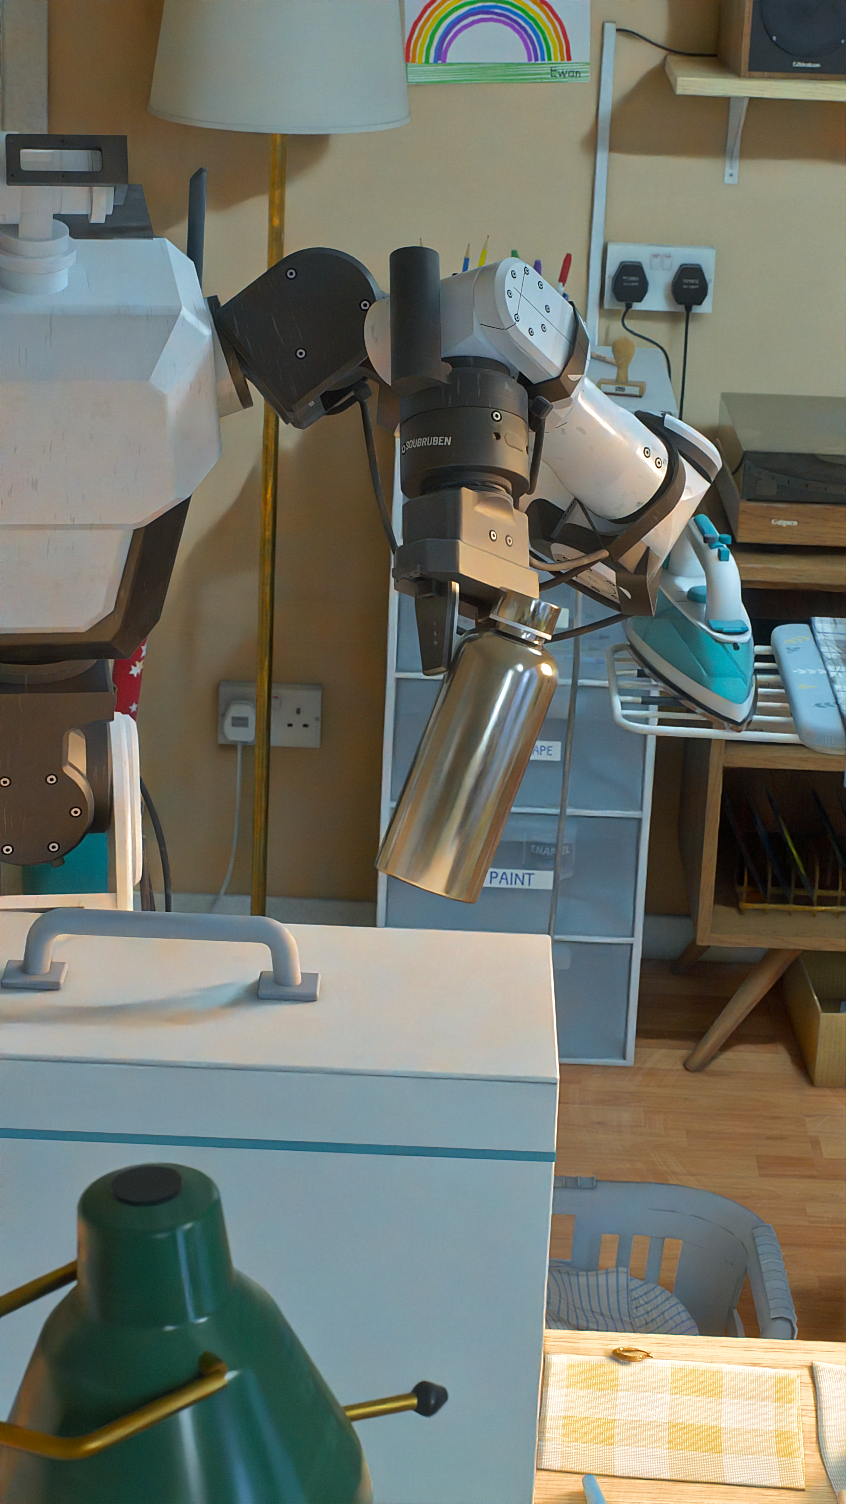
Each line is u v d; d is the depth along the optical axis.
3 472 2.335
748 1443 2.083
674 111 4.369
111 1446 1.037
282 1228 1.823
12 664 2.479
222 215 4.424
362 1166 1.809
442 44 4.343
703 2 4.321
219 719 4.628
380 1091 1.794
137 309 2.330
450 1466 1.872
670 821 4.706
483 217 4.420
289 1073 1.792
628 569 2.350
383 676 4.639
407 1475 1.874
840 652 3.169
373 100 4.056
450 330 2.173
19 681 2.485
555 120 4.375
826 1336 3.718
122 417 2.328
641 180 4.400
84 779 2.529
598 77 4.356
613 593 2.398
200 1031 1.829
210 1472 1.059
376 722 4.663
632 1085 4.344
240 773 4.640
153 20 4.339
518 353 2.177
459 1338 1.844
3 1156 1.810
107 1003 1.860
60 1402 1.070
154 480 2.358
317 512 4.561
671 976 4.705
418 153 4.393
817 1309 3.777
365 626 4.615
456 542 2.114
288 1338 1.095
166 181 4.410
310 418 2.476
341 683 4.644
